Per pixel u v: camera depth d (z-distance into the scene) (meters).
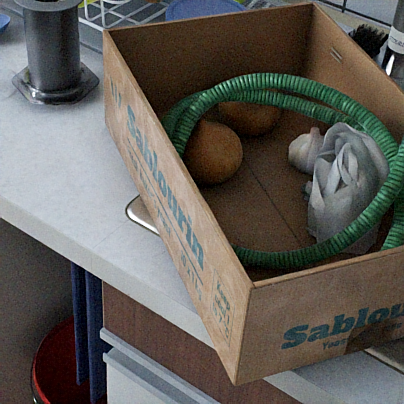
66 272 1.391
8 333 1.324
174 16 0.989
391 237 0.748
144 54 0.898
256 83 0.816
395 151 0.768
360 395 0.682
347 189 0.760
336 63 0.915
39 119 0.950
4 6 1.115
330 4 1.183
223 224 0.821
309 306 0.636
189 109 0.818
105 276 0.802
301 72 1.002
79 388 1.511
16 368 1.397
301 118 0.971
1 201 0.849
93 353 1.127
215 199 0.849
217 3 1.021
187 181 0.682
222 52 0.936
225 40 0.926
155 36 0.887
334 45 0.911
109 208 0.840
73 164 0.891
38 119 0.950
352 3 1.158
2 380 1.376
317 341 0.677
